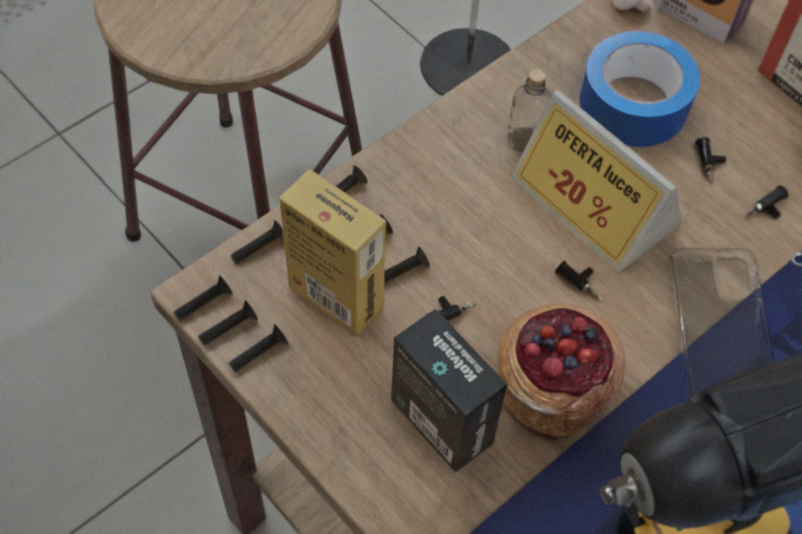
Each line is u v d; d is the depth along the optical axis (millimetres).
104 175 1951
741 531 935
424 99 2051
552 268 1147
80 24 2120
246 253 1134
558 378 1005
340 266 1015
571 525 1009
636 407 1068
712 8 1276
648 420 811
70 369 1765
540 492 1024
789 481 780
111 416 1727
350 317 1079
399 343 965
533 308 1123
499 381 949
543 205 1184
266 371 1081
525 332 1027
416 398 1007
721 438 779
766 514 944
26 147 1976
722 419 789
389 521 1010
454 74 2066
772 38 1240
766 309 1125
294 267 1084
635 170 1095
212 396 1257
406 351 961
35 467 1684
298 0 1488
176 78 1419
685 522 787
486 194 1191
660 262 1153
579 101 1255
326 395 1070
